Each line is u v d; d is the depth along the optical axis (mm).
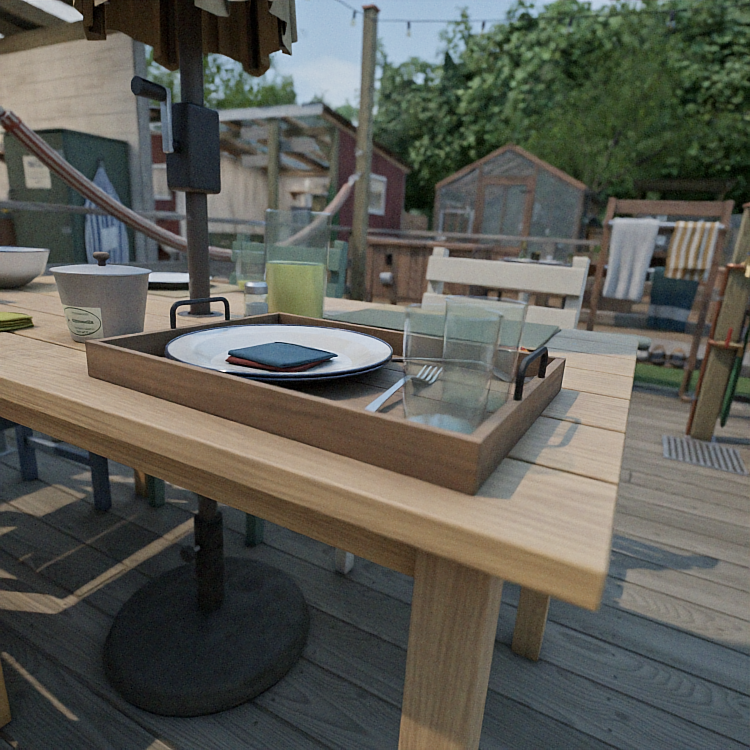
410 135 41838
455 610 385
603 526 311
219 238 9038
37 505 1622
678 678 1108
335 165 7219
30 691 989
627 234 3116
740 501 1925
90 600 1233
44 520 1545
